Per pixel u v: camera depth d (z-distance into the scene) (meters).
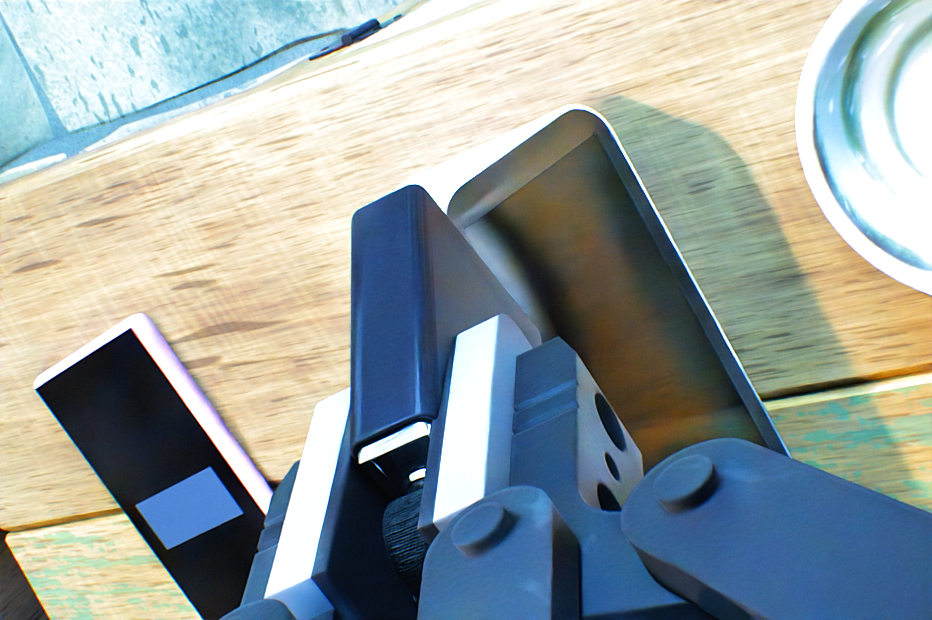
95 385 0.614
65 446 0.655
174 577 0.642
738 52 0.441
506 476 0.146
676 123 0.460
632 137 0.469
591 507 0.135
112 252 0.593
